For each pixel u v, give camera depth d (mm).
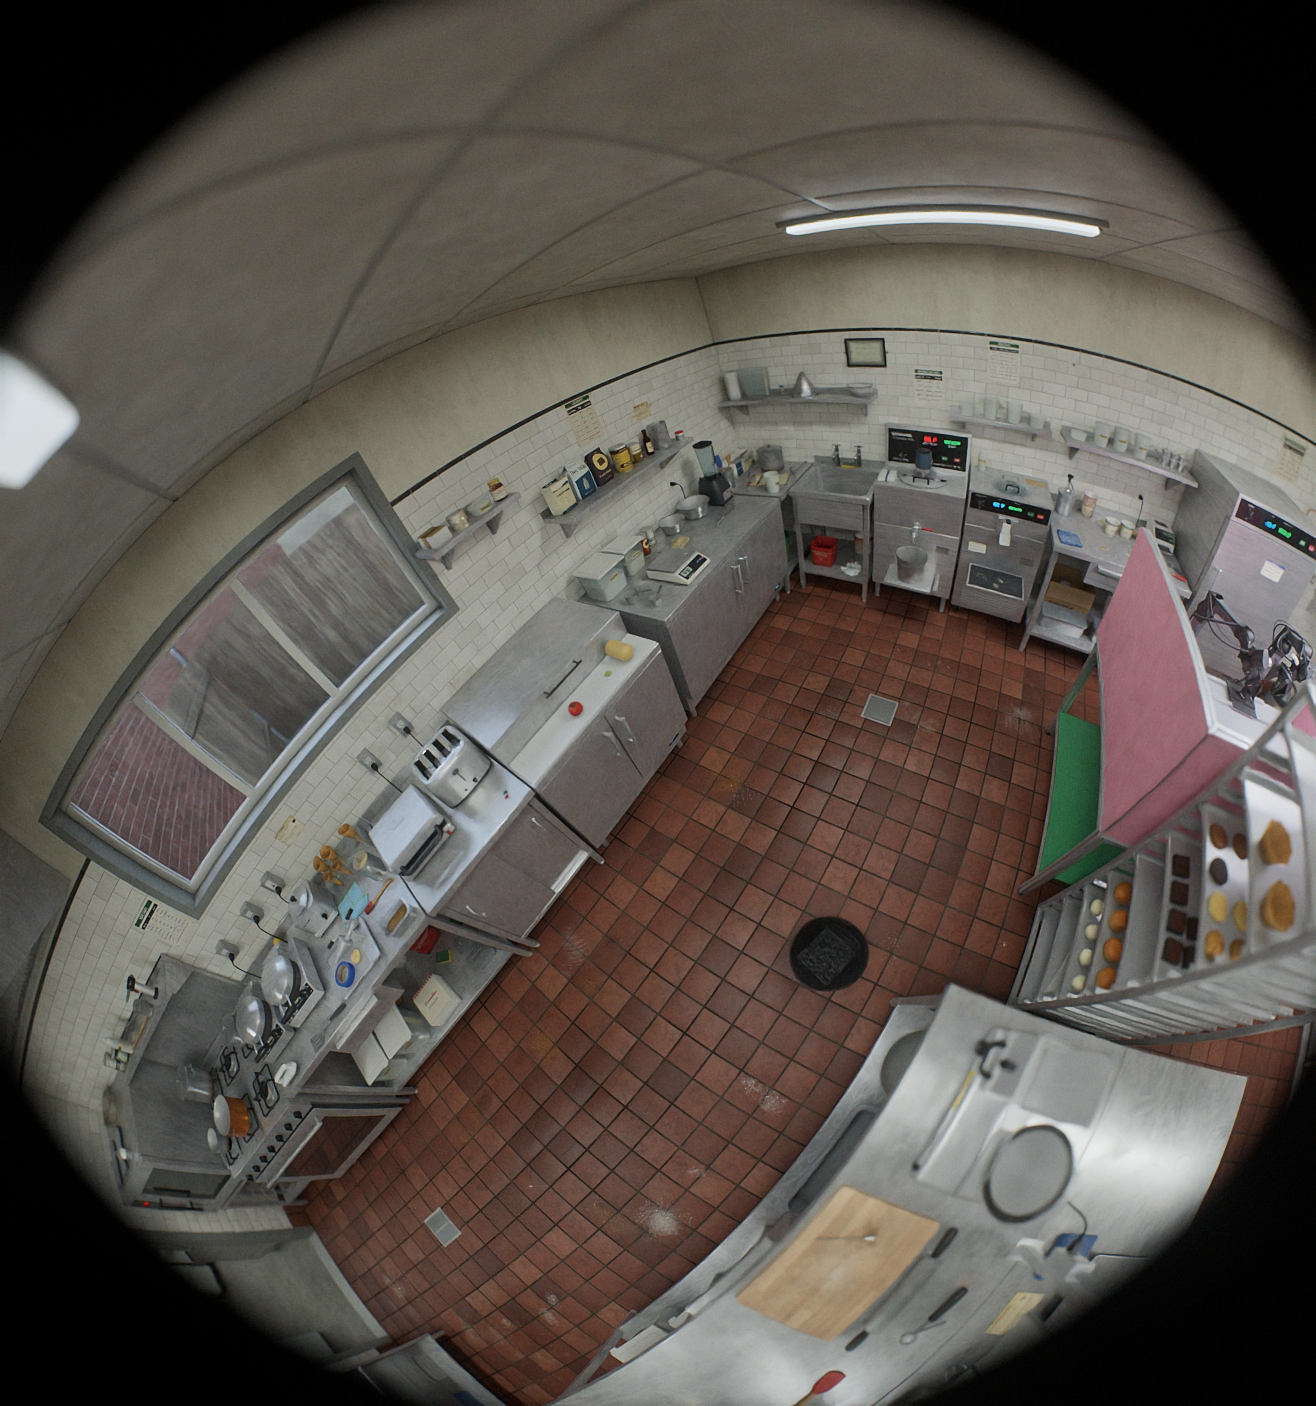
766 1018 1530
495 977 1961
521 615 2216
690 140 319
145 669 862
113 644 690
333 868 1492
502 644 2176
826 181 524
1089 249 556
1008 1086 448
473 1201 1044
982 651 2418
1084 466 1600
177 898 977
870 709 2437
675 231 914
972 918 1493
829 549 2990
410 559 1669
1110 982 624
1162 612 757
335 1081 1179
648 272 1613
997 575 2168
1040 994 930
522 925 1890
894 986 1439
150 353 175
